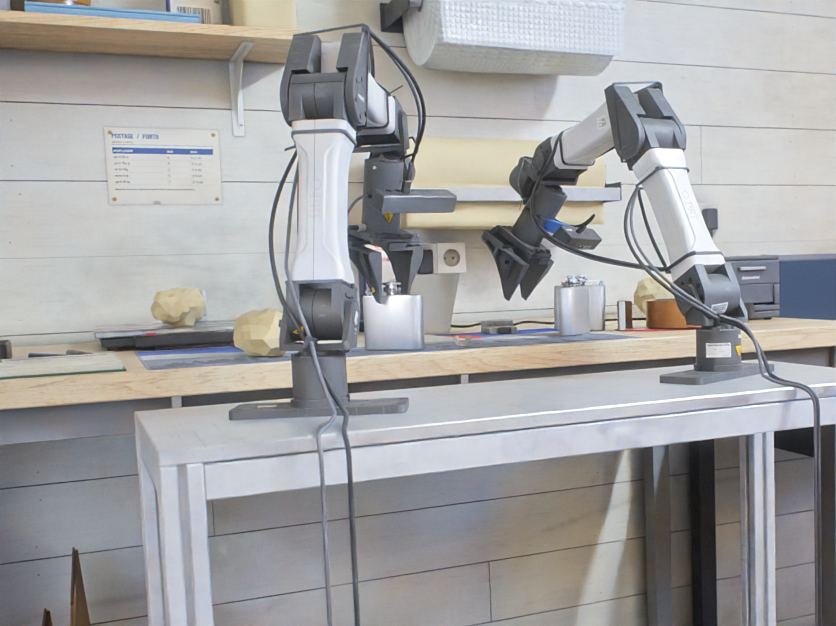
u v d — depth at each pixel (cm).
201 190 200.6
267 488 99.3
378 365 141.6
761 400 124.5
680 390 127.1
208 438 100.9
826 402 129.3
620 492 245.5
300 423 109.1
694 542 249.6
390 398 120.4
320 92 118.0
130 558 200.1
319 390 114.0
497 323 181.0
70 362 132.9
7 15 165.7
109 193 193.8
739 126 252.5
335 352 115.4
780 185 259.5
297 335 116.6
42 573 193.7
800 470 268.0
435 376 149.6
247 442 98.0
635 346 158.5
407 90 216.8
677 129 149.3
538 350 151.6
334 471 102.0
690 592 256.1
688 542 254.8
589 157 163.8
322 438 101.1
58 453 193.5
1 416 126.3
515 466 233.5
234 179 203.3
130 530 199.8
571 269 235.9
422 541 225.3
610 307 240.9
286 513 212.3
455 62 201.9
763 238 257.9
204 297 191.6
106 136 192.9
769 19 254.0
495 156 207.7
